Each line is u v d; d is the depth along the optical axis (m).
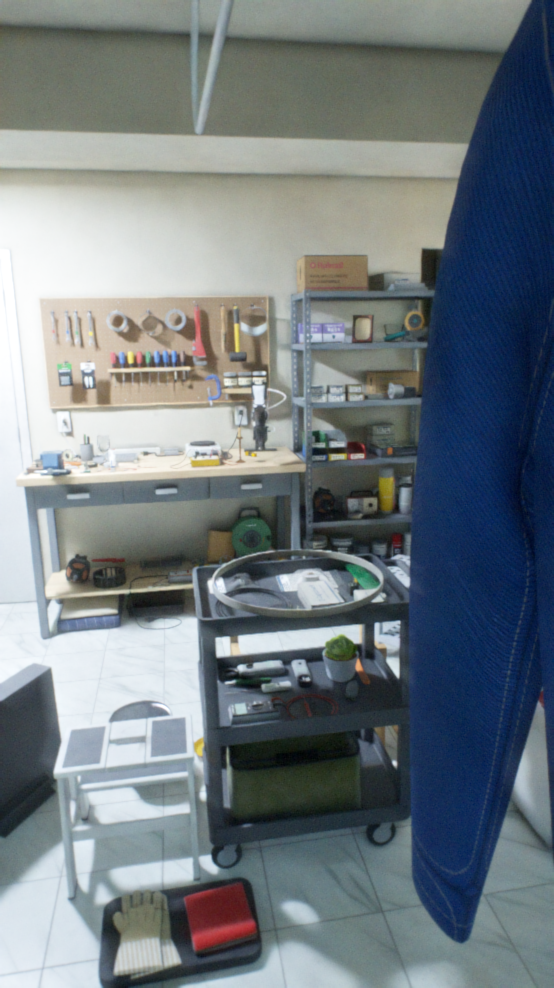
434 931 1.794
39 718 2.316
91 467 3.570
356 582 2.042
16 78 2.002
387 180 3.932
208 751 1.879
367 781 2.199
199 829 2.184
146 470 3.487
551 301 0.192
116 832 1.950
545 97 0.185
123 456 3.793
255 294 3.945
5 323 3.747
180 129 2.110
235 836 1.948
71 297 3.748
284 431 4.159
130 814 2.260
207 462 3.547
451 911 0.346
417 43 2.143
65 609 3.754
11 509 3.979
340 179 3.885
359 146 2.275
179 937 1.752
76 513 4.049
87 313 3.783
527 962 1.700
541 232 0.192
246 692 2.131
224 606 1.978
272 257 3.916
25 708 2.251
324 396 3.718
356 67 2.159
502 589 0.237
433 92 2.217
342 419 4.207
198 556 4.242
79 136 2.104
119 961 1.663
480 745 0.282
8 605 4.081
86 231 3.712
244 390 3.926
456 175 3.932
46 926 1.832
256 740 1.890
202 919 1.783
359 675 2.217
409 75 2.192
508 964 1.696
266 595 2.056
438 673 0.282
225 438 4.105
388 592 2.061
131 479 3.439
